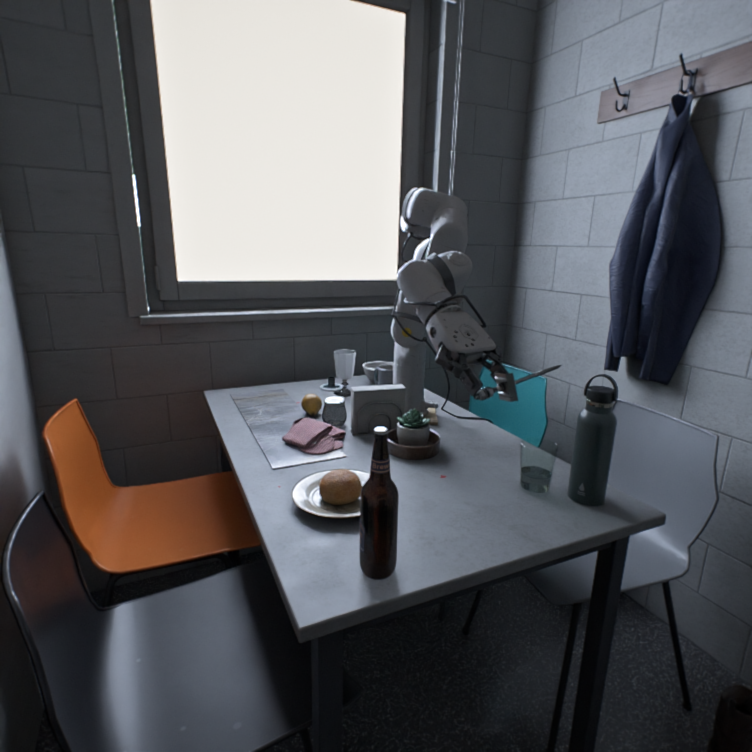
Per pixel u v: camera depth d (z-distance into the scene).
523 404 1.845
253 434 1.311
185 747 0.790
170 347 1.696
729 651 1.519
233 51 1.655
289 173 1.826
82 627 0.941
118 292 1.588
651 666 1.527
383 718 1.336
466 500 0.999
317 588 0.734
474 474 1.114
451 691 1.420
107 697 0.870
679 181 1.434
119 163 1.495
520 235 2.164
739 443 1.431
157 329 1.664
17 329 1.449
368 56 1.844
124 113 1.470
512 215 2.165
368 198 1.979
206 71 1.636
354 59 1.825
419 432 1.191
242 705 0.865
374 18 1.820
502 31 1.931
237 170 1.748
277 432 1.328
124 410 1.684
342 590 0.731
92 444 1.465
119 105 1.461
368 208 1.989
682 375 1.562
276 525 0.895
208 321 1.700
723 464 1.477
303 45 1.741
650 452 1.421
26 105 1.383
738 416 1.426
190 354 1.730
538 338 2.122
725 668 1.530
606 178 1.747
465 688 1.431
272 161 1.790
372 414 1.326
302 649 0.987
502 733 1.304
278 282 1.873
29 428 1.466
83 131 1.450
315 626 0.667
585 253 1.857
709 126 1.428
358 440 1.294
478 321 2.230
